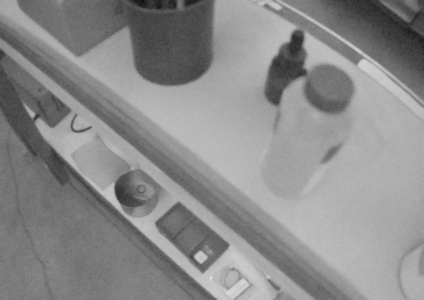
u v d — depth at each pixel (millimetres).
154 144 304
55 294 1535
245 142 337
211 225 353
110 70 365
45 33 390
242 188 322
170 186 339
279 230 311
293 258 274
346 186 324
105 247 1607
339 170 329
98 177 784
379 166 332
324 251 305
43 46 382
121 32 385
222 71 364
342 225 312
